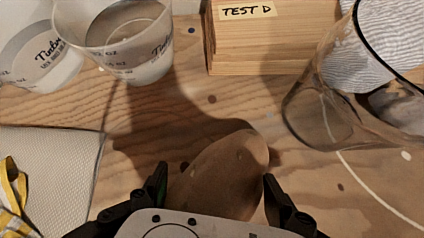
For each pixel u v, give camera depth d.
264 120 0.215
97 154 0.210
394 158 0.181
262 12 0.208
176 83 0.255
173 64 0.271
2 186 0.198
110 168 0.211
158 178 0.149
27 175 0.213
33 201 0.199
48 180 0.205
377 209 0.164
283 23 0.197
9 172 0.217
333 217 0.166
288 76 0.238
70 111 0.255
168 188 0.194
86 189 0.197
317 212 0.169
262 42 0.189
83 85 0.273
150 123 0.231
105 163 0.214
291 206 0.120
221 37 0.199
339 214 0.166
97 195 0.199
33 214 0.193
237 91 0.237
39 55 0.217
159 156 0.210
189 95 0.243
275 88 0.232
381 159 0.182
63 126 0.245
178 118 0.230
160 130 0.225
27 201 0.200
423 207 0.161
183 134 0.219
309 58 0.206
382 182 0.173
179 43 0.289
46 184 0.204
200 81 0.251
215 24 0.209
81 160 0.206
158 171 0.156
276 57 0.208
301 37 0.185
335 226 0.163
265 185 0.152
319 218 0.167
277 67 0.224
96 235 0.109
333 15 0.194
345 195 0.172
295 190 0.179
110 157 0.217
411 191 0.167
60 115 0.253
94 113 0.248
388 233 0.156
